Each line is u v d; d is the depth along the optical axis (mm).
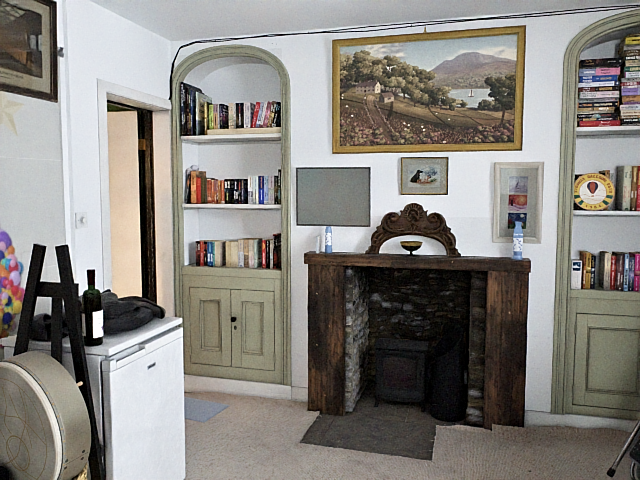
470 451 3048
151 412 2374
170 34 3618
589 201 3212
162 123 3805
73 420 1789
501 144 3234
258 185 3762
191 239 4042
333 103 3480
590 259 3202
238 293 3797
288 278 3661
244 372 3833
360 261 3402
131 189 3853
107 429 2122
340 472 2819
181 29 3507
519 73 3174
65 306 2075
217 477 2768
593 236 3434
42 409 1743
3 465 1894
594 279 3228
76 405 1812
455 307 3940
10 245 2531
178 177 3835
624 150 3349
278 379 3767
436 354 3576
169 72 3779
